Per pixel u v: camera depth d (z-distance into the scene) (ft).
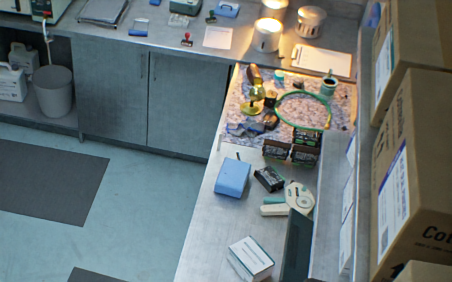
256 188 7.390
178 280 6.444
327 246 4.463
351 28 10.001
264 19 9.404
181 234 10.584
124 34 9.771
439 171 2.477
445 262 2.541
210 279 6.455
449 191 2.398
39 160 11.834
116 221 10.781
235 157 7.769
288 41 9.682
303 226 6.223
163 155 11.973
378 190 3.085
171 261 10.179
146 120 11.066
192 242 6.802
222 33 9.815
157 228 10.675
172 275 9.980
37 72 11.827
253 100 8.189
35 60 12.601
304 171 7.602
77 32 9.812
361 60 4.147
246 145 7.915
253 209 7.151
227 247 6.507
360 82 3.969
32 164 11.755
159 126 11.088
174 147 11.411
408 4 3.644
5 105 12.386
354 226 3.119
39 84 12.024
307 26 9.576
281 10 9.762
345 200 4.684
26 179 11.471
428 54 3.258
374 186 3.200
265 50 9.390
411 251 2.558
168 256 10.251
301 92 8.677
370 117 3.681
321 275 4.281
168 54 9.719
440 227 2.394
